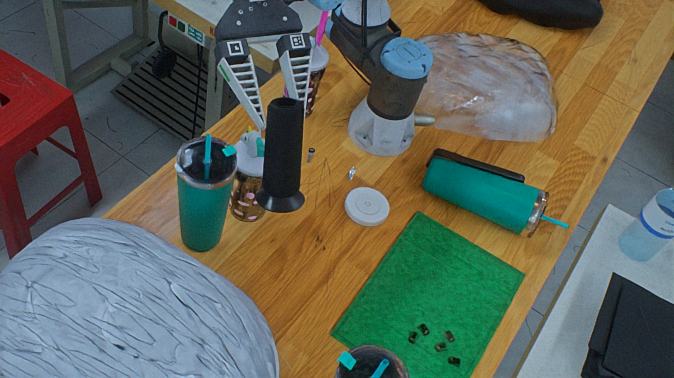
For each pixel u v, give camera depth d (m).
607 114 1.431
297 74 0.869
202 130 2.187
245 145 1.063
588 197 1.272
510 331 1.068
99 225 0.911
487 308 1.085
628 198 2.322
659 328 1.037
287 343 1.009
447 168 1.183
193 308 0.851
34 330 0.782
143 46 2.502
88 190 1.977
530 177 1.287
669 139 2.542
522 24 1.604
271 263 1.095
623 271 1.170
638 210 2.292
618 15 1.677
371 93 1.223
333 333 1.024
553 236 1.201
